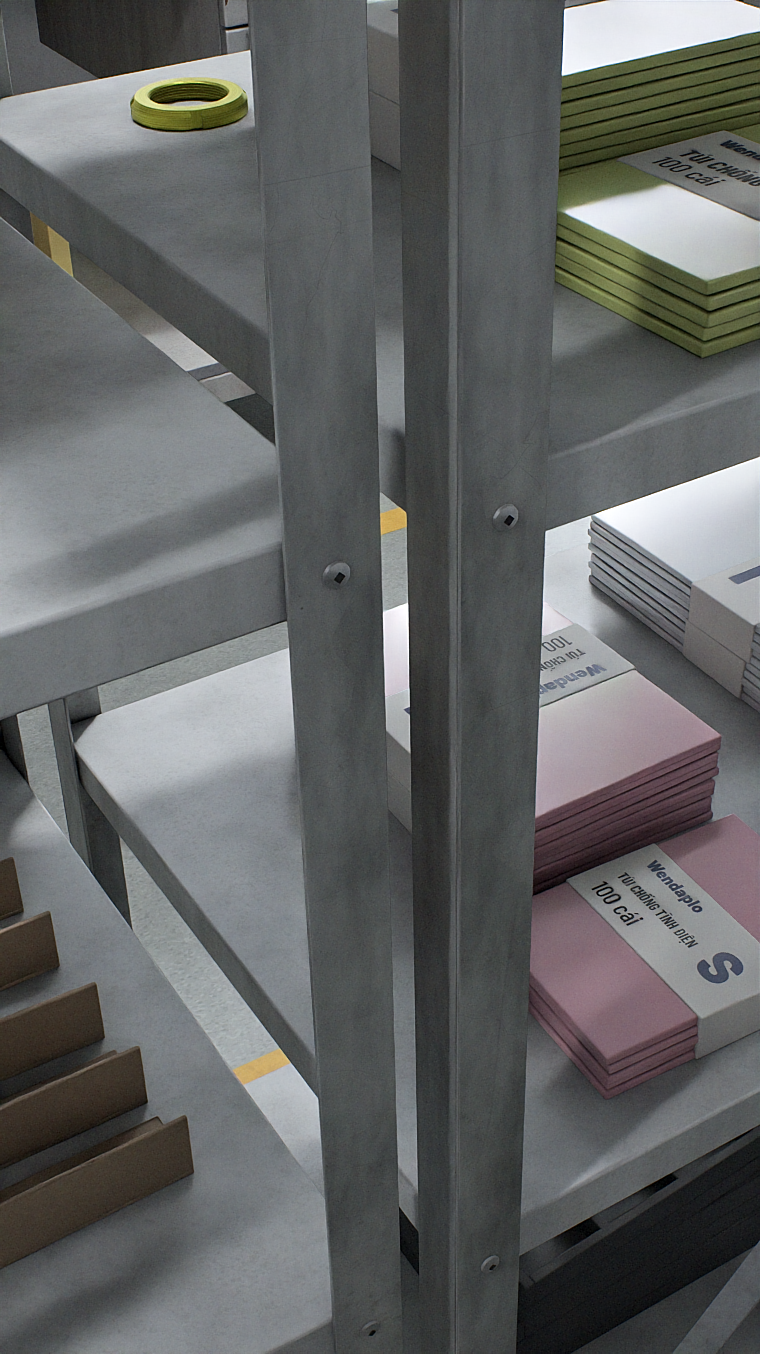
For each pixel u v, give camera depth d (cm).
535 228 53.6
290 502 53.9
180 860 103.5
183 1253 81.4
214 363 226.8
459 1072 73.5
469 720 63.0
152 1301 79.3
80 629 52.6
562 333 67.0
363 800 62.2
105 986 95.3
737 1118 88.8
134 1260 81.1
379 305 69.5
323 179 48.9
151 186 80.7
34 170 84.0
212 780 109.5
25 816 107.0
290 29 46.2
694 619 116.5
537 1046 91.2
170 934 173.2
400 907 99.8
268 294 49.9
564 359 65.2
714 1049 90.5
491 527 58.9
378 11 81.5
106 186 80.9
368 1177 73.8
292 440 52.8
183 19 213.6
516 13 49.5
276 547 55.1
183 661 211.1
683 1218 120.3
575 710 104.6
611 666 108.0
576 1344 121.2
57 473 59.0
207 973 168.8
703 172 72.1
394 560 228.6
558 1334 119.1
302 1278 80.1
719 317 64.2
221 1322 78.4
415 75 51.7
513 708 64.0
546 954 92.4
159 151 84.5
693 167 72.6
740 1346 121.8
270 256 49.2
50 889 101.7
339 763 60.7
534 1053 90.8
